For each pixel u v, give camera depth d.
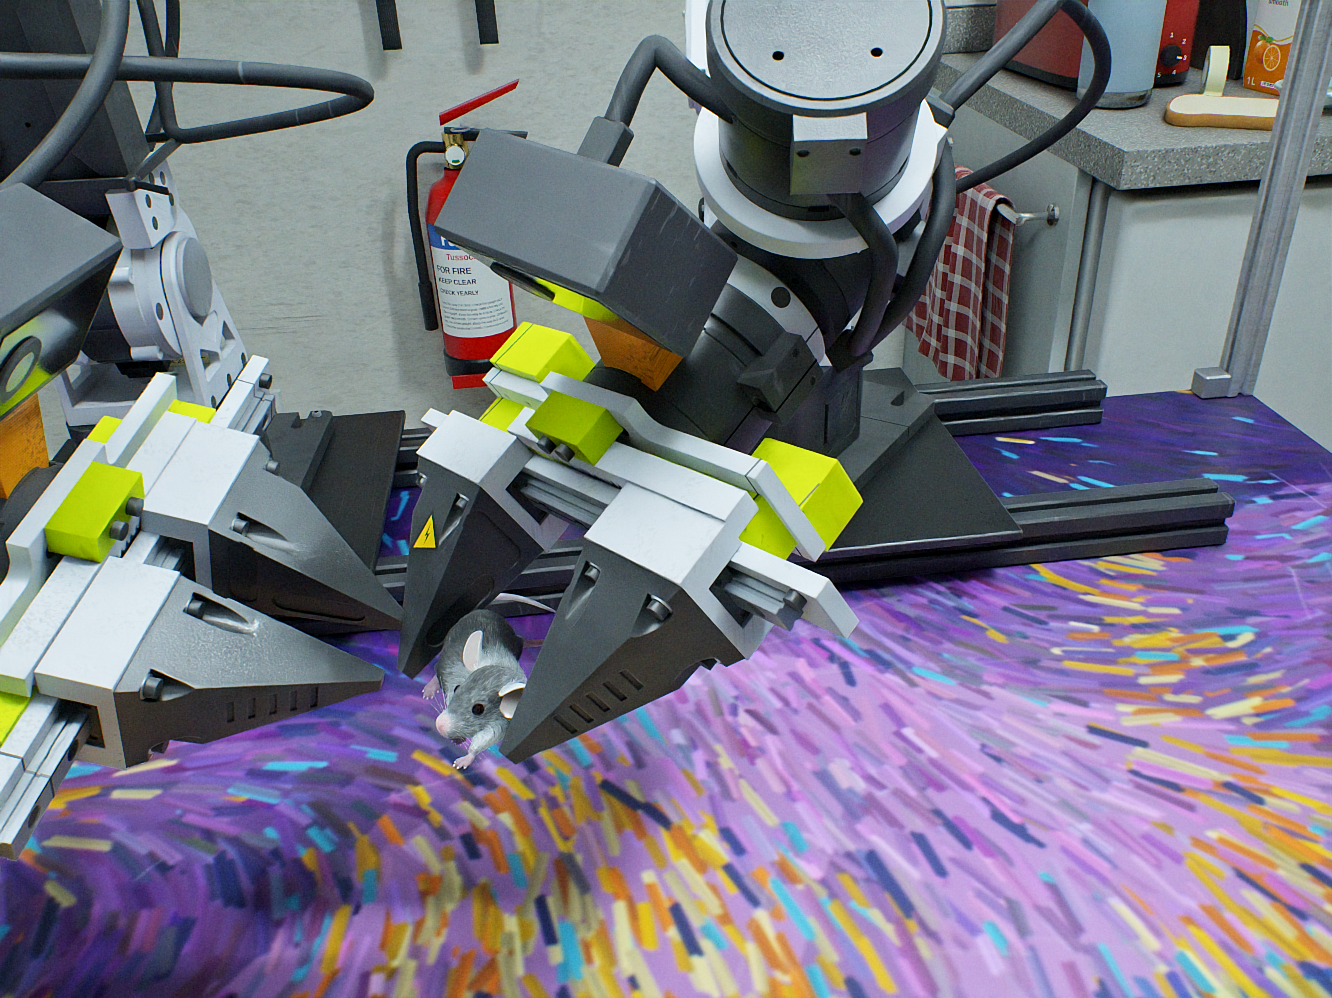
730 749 0.523
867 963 0.421
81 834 0.494
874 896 0.447
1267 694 0.541
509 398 0.394
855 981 0.414
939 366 1.475
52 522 0.308
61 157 0.326
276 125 0.512
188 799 0.510
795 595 0.279
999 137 1.376
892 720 0.536
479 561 0.367
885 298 0.341
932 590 0.627
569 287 0.276
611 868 0.465
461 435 0.381
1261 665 0.560
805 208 0.316
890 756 0.515
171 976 0.428
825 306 0.356
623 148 0.307
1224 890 0.443
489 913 0.448
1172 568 0.636
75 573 0.310
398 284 1.690
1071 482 0.725
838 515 0.325
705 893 0.452
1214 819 0.475
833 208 0.316
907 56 0.280
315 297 1.685
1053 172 1.239
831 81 0.278
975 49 1.605
